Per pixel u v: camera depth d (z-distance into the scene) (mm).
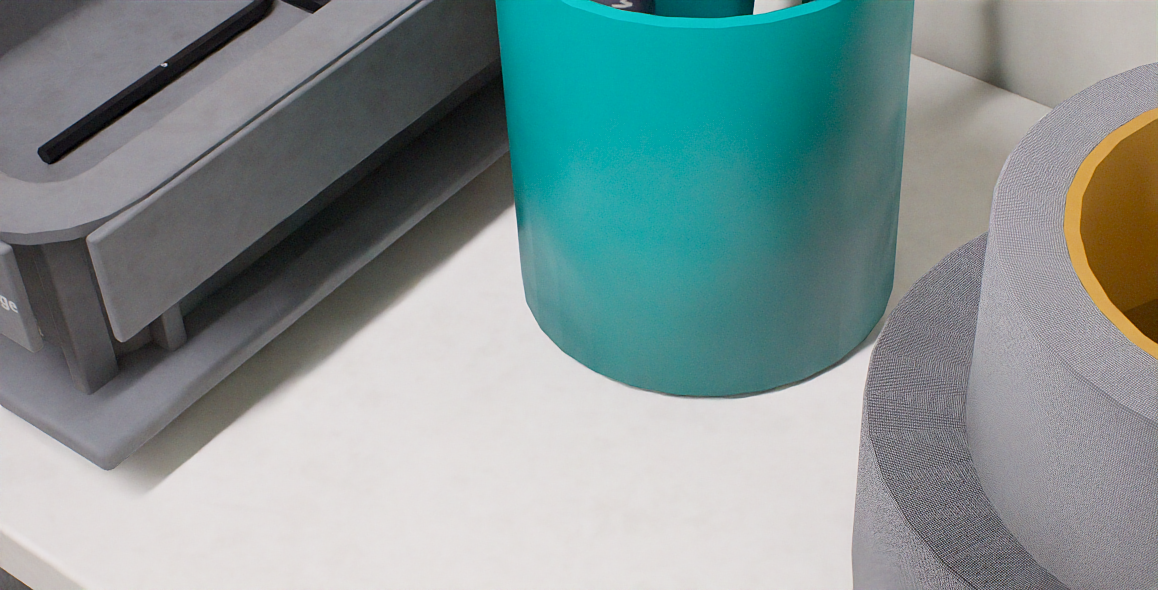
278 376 448
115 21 536
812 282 418
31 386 425
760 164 391
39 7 524
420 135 479
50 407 421
